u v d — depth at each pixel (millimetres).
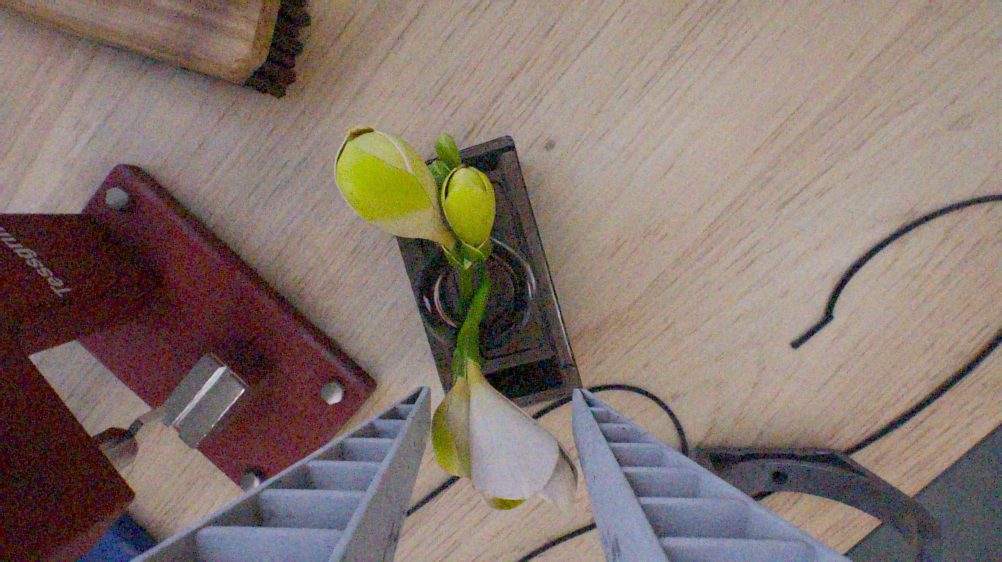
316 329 271
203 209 274
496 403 150
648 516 90
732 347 257
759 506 89
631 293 258
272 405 267
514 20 247
